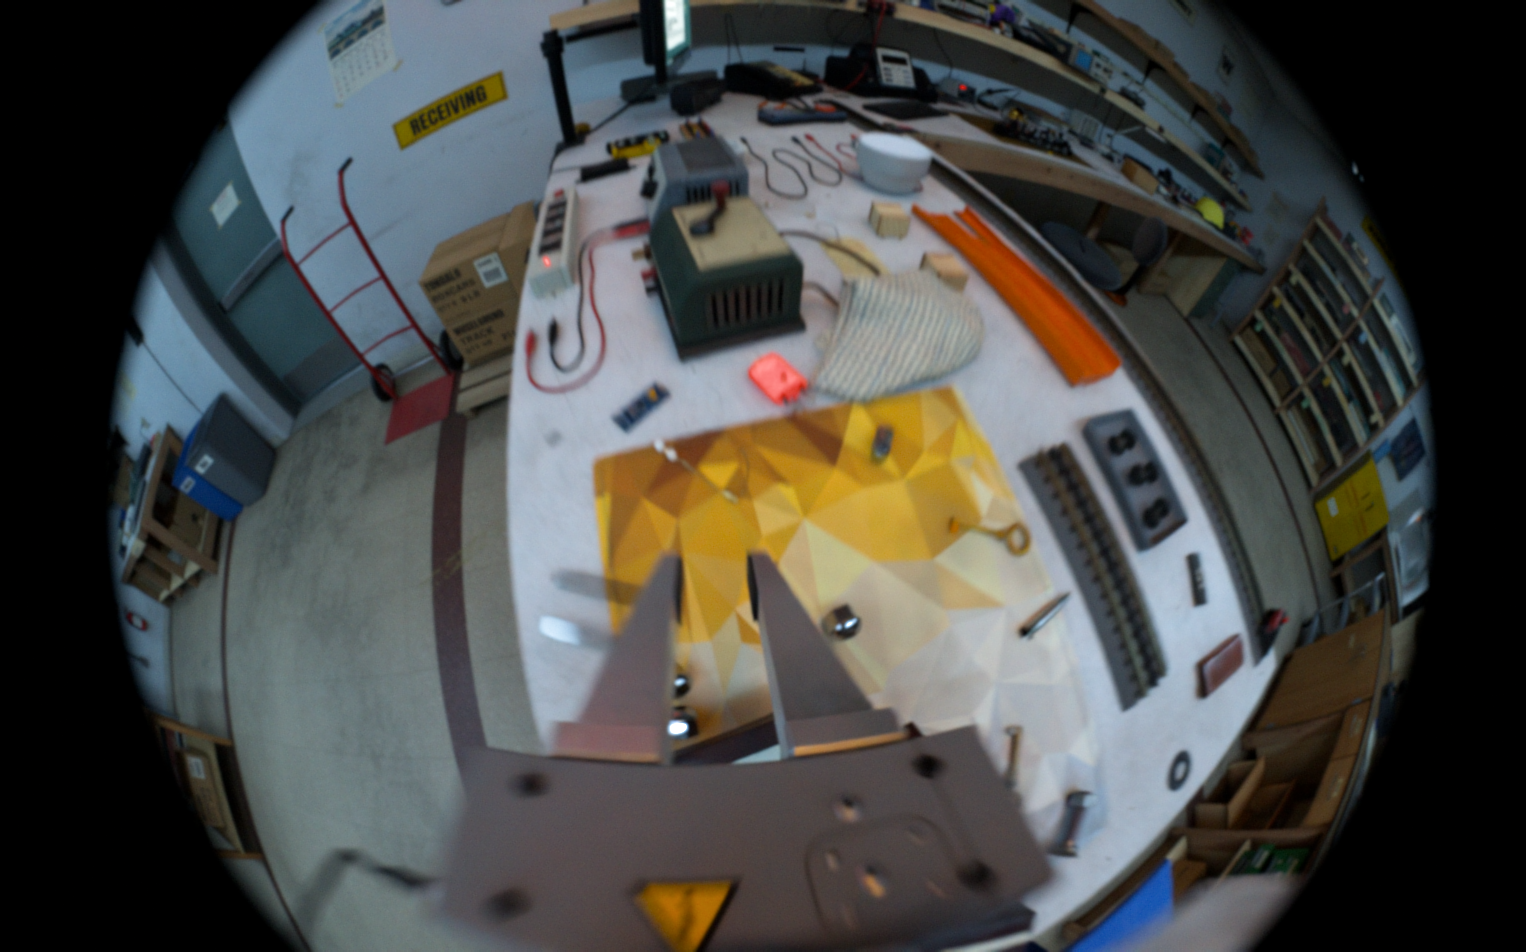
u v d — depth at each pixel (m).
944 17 0.691
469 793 0.061
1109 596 0.289
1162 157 1.392
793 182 0.576
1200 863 0.461
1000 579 0.305
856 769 0.081
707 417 0.364
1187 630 0.280
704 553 0.309
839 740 0.096
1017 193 1.789
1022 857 0.053
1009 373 0.405
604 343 0.399
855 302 0.369
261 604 0.967
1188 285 1.970
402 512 1.259
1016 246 0.532
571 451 0.347
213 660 0.683
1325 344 1.044
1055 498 0.330
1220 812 0.593
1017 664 0.275
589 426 0.358
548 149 1.089
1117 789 0.220
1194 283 1.901
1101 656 0.277
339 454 1.364
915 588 0.301
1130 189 0.981
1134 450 0.369
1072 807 0.217
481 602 1.144
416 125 0.705
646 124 0.760
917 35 0.935
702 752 0.204
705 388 0.378
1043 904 0.177
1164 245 0.948
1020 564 0.310
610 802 0.069
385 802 0.761
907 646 0.283
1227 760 0.810
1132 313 2.000
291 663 0.895
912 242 0.506
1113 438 0.350
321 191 0.631
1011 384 0.398
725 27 0.851
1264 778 0.585
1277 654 0.987
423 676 1.010
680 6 0.486
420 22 0.334
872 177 0.547
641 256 0.461
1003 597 0.298
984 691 0.267
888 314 0.366
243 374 0.937
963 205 0.585
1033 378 0.405
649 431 0.357
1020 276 0.476
